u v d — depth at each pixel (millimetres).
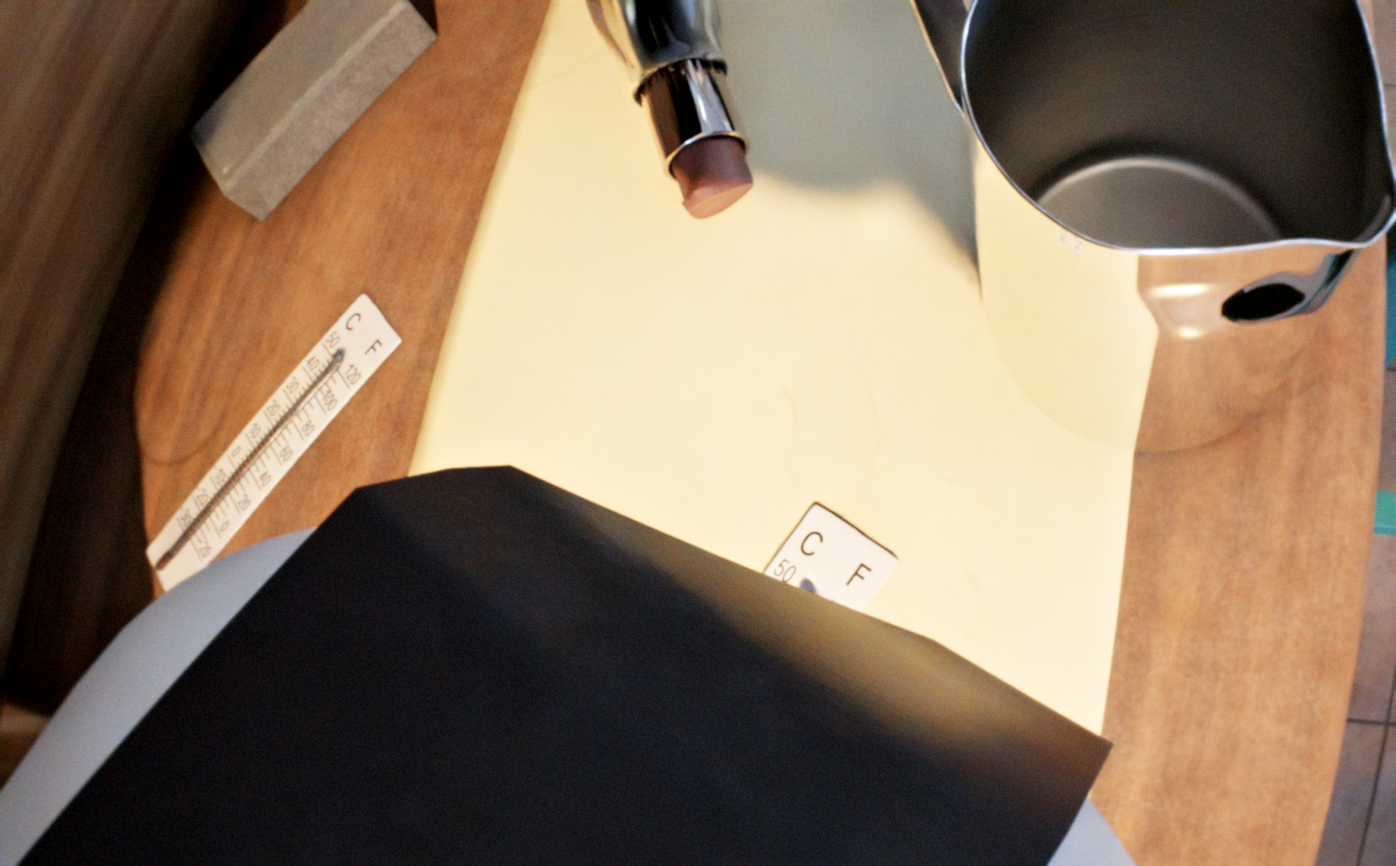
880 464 272
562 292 317
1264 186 260
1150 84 253
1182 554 242
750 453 282
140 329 367
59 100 335
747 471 280
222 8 412
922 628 253
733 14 342
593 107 342
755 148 319
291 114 350
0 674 322
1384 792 886
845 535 265
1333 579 229
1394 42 1202
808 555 266
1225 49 226
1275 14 202
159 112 389
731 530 275
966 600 253
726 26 341
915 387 277
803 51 329
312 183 367
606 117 339
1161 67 245
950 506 263
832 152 311
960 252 289
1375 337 248
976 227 225
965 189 296
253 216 362
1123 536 248
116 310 376
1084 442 260
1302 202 242
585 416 299
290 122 350
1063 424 255
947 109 307
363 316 334
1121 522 250
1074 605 245
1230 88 239
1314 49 197
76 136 347
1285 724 219
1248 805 214
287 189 367
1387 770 894
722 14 343
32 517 342
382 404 320
